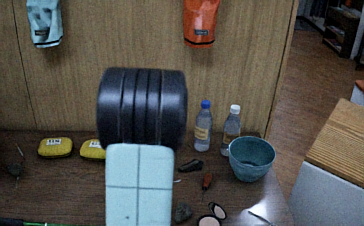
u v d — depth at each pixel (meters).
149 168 0.329
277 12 1.016
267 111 1.251
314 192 1.137
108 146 0.329
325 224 1.163
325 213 1.142
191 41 0.943
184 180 1.046
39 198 0.923
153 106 0.315
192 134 1.265
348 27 3.993
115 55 1.069
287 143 2.455
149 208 0.332
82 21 0.988
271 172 1.100
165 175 0.332
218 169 1.101
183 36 1.048
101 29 1.011
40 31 0.872
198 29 0.912
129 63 1.091
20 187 0.951
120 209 0.330
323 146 1.172
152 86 0.322
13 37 0.990
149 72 0.341
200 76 1.141
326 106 3.004
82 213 0.894
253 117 1.263
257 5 0.999
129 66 1.098
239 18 1.023
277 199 0.991
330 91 3.295
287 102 3.014
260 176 1.015
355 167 1.071
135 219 0.331
